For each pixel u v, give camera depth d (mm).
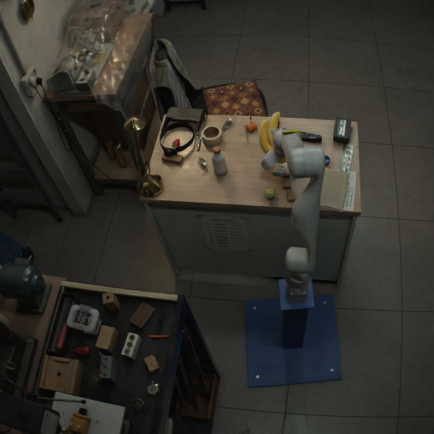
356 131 2140
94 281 2743
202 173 2108
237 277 2650
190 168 2132
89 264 2812
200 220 2181
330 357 2313
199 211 2118
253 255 2387
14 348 1382
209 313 2551
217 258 2474
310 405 2199
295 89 3425
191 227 2247
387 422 2080
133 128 1851
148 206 2122
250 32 3898
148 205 2118
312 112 3275
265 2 4165
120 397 1342
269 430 2155
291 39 3782
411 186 2833
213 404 2223
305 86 3432
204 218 2159
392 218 2728
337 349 2331
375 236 2676
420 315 2369
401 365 2236
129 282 2713
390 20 3846
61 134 2601
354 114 3223
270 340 2410
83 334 1472
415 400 2116
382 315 2407
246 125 2237
